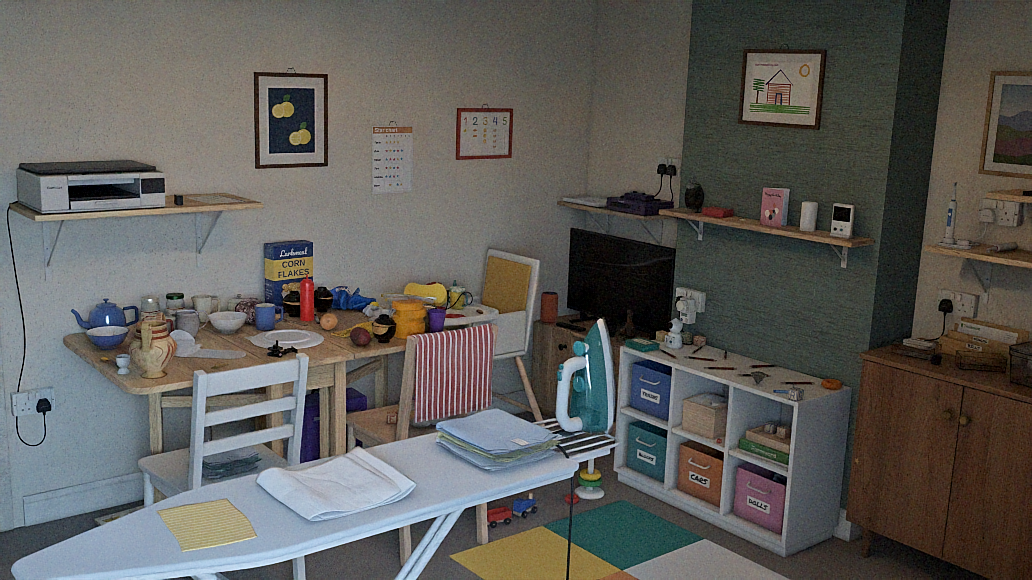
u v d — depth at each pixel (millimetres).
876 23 3729
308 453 4439
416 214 4802
